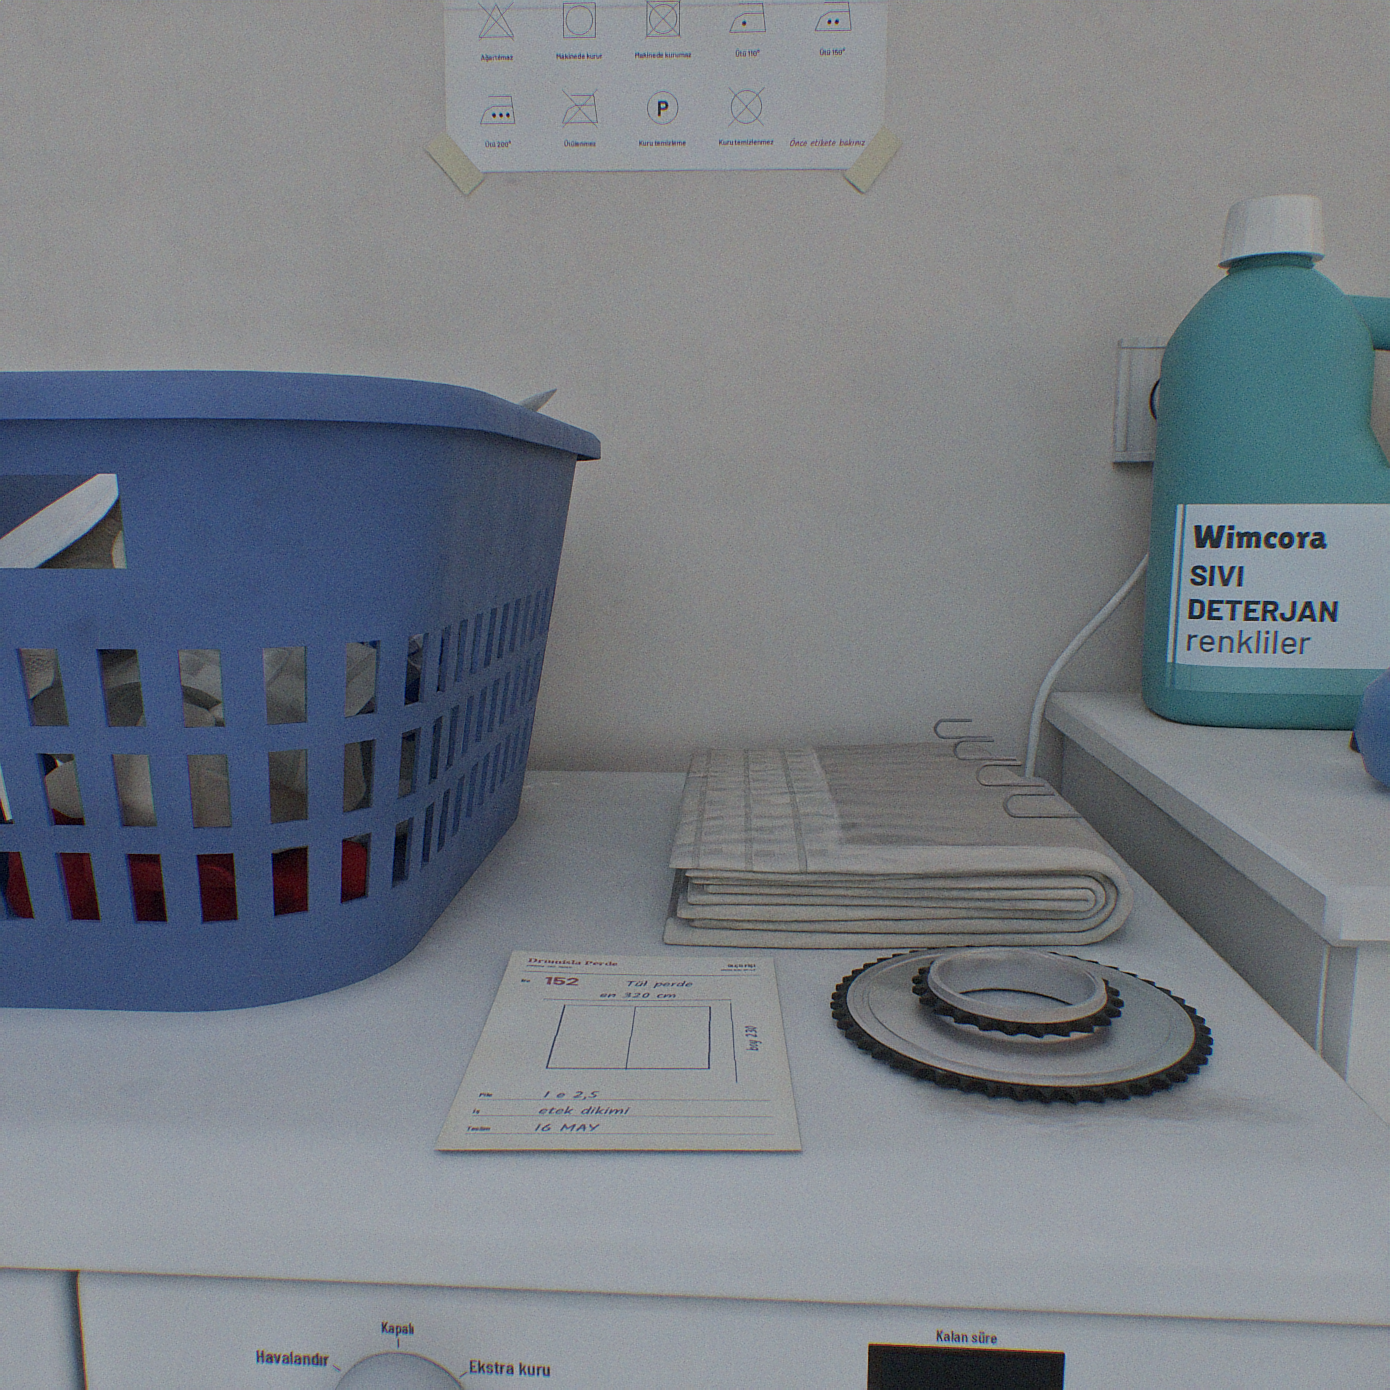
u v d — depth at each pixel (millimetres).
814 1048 415
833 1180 341
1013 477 849
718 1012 443
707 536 870
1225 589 697
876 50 810
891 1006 434
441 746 497
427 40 829
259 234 857
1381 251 810
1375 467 682
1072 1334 336
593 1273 336
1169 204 814
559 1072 397
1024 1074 383
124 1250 345
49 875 431
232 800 420
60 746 415
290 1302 351
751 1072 396
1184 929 529
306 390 370
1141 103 805
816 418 852
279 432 383
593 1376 348
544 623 698
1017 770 881
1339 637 691
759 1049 413
